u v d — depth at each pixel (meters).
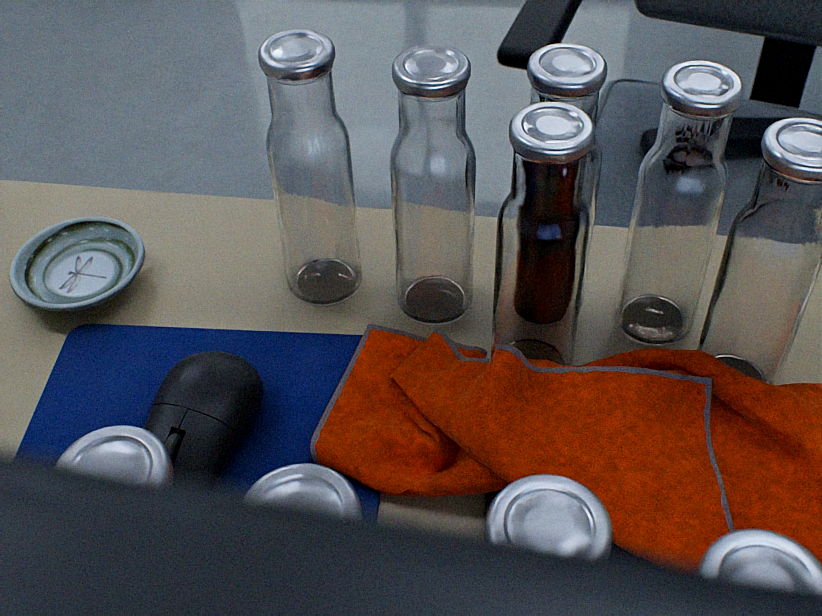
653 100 1.336
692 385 0.585
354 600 0.067
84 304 0.671
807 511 0.544
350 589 0.068
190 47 2.346
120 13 2.472
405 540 0.071
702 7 1.285
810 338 0.662
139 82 2.247
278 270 0.722
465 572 0.069
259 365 0.653
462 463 0.567
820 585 0.070
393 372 0.630
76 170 2.024
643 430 0.566
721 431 0.581
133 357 0.661
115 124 2.134
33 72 2.292
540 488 0.359
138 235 0.718
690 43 2.299
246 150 2.054
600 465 0.551
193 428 0.576
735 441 0.577
